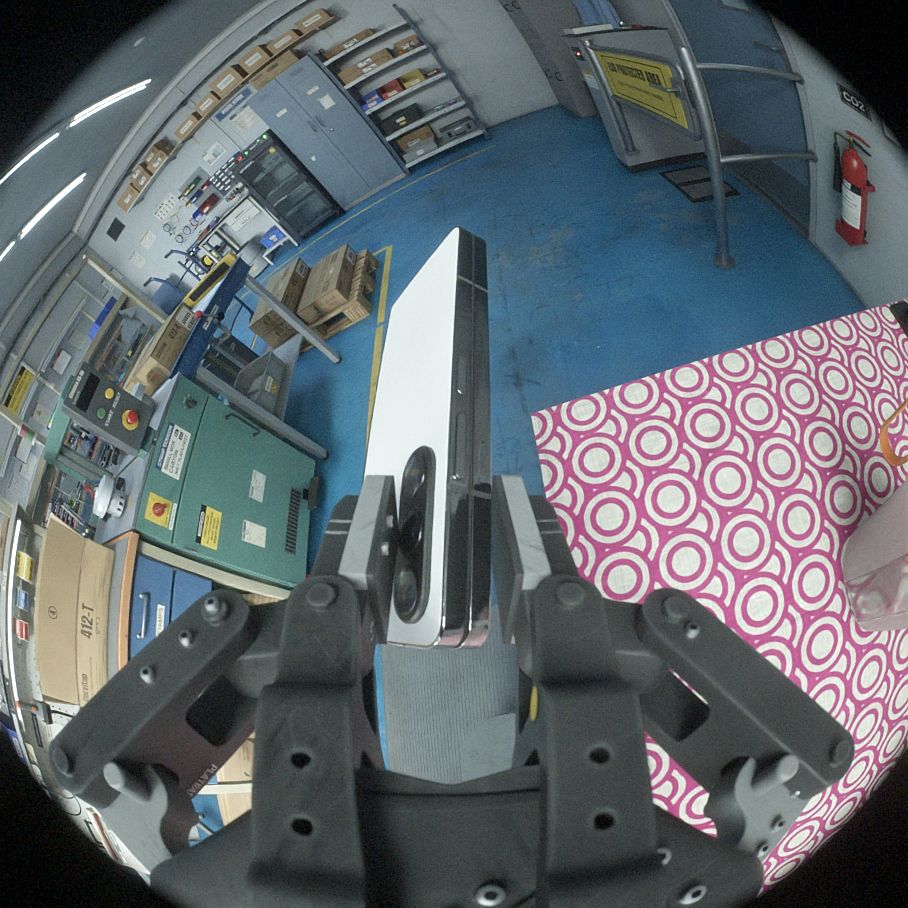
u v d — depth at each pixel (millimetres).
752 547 301
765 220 1225
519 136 2678
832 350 313
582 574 377
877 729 104
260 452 1381
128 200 2642
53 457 875
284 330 2260
